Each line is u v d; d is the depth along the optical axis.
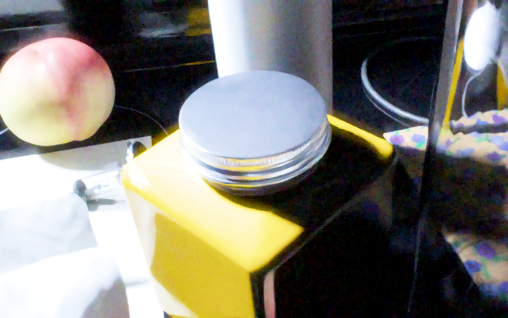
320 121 0.277
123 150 0.491
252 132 0.276
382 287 0.358
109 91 0.483
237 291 0.278
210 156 0.269
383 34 0.583
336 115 0.501
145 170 0.303
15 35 0.580
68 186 0.464
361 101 0.512
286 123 0.278
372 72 0.542
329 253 0.291
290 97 0.293
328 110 0.418
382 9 0.589
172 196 0.289
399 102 0.507
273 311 0.275
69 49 0.465
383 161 0.297
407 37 0.569
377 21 0.591
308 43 0.369
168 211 0.287
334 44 0.578
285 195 0.277
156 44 0.590
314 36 0.370
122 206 0.444
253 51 0.368
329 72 0.401
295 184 0.281
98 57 0.482
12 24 0.575
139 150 0.447
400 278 0.378
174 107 0.528
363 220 0.303
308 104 0.287
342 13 0.589
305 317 0.300
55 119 0.461
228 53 0.380
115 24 0.581
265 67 0.373
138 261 0.405
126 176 0.305
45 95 0.454
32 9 0.568
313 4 0.357
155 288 0.357
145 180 0.299
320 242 0.278
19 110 0.459
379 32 0.586
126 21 0.580
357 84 0.531
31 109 0.457
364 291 0.341
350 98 0.517
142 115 0.523
